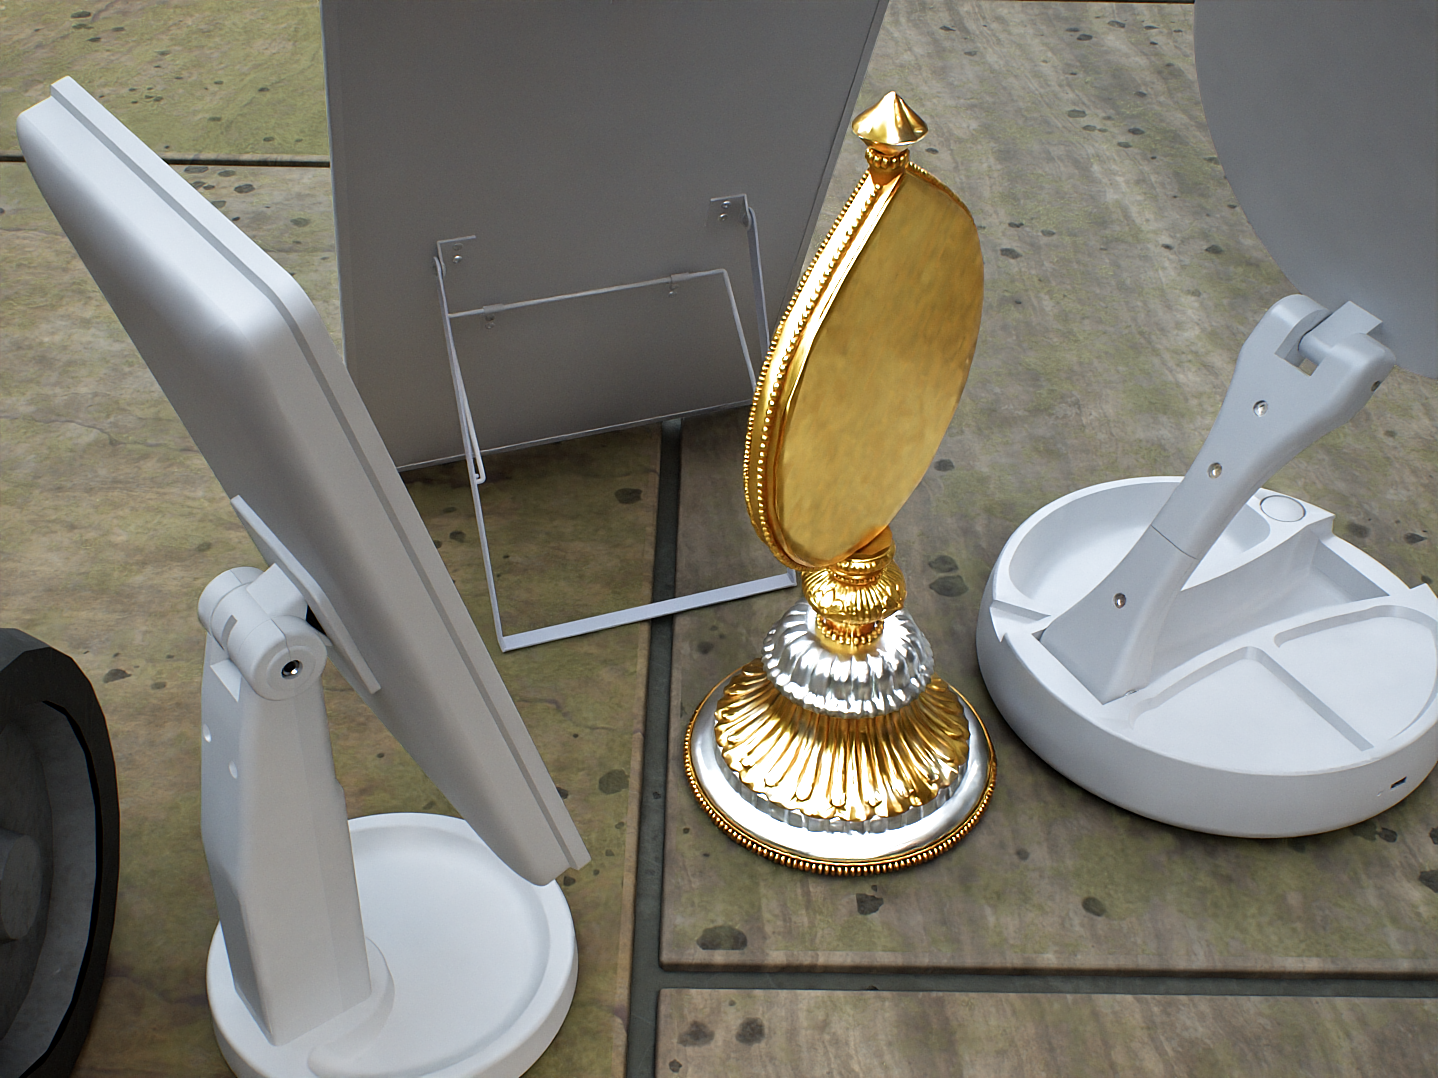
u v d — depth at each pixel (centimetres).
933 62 116.1
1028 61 116.6
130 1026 53.8
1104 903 58.4
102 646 67.8
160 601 70.1
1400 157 53.1
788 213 69.0
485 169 60.5
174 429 79.9
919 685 58.9
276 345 32.5
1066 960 56.5
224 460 42.0
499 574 71.7
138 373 83.6
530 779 44.0
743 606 70.5
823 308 47.4
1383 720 61.1
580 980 55.5
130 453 78.3
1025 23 122.1
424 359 70.0
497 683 41.2
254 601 43.7
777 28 58.8
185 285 33.4
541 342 71.6
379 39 53.4
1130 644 61.0
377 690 44.5
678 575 72.0
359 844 58.3
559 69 57.2
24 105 107.8
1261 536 69.7
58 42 116.2
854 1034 54.0
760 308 68.2
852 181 101.6
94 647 67.8
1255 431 58.9
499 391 74.0
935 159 104.2
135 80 111.4
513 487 76.7
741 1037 53.7
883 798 59.1
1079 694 61.3
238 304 32.5
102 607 69.7
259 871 46.7
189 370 36.5
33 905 49.4
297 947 49.3
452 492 76.4
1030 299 90.9
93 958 53.2
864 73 62.4
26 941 51.4
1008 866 59.6
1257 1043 54.0
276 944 48.7
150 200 35.7
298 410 33.6
